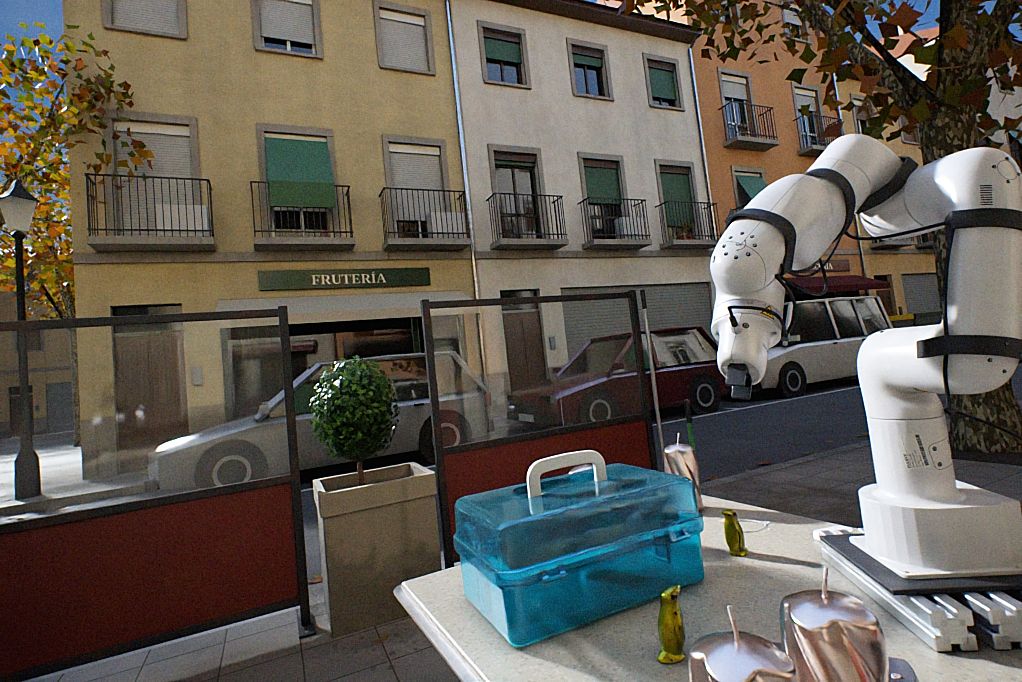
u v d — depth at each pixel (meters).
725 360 0.589
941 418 0.627
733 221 0.628
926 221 0.627
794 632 0.397
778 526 0.929
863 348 0.678
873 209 0.683
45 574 1.985
